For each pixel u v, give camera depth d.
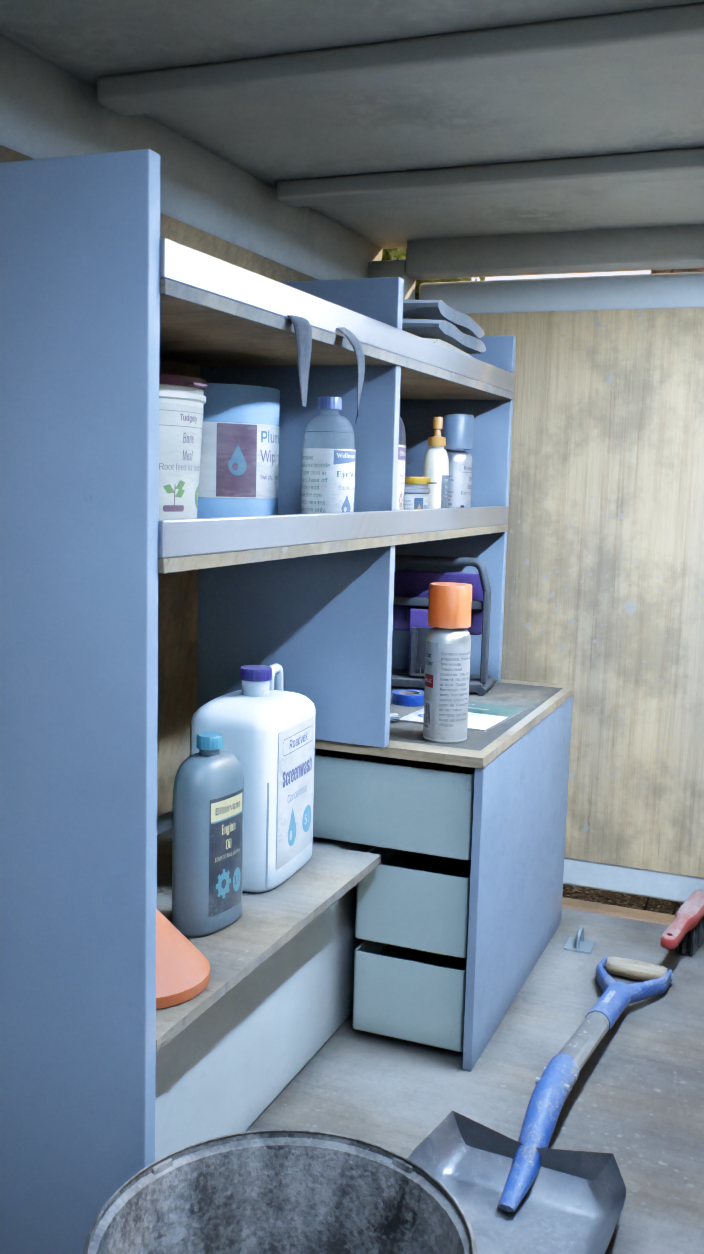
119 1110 1.115
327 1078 1.661
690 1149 1.507
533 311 2.271
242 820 1.408
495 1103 1.606
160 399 1.288
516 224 2.110
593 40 1.166
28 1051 1.150
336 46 1.267
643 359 2.200
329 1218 1.038
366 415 1.619
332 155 1.694
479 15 1.173
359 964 1.763
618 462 2.238
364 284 1.599
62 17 1.207
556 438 2.278
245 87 1.320
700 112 1.456
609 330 2.217
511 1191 1.354
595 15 1.165
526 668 2.352
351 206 2.006
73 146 1.407
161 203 1.601
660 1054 1.758
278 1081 1.596
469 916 1.664
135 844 1.074
